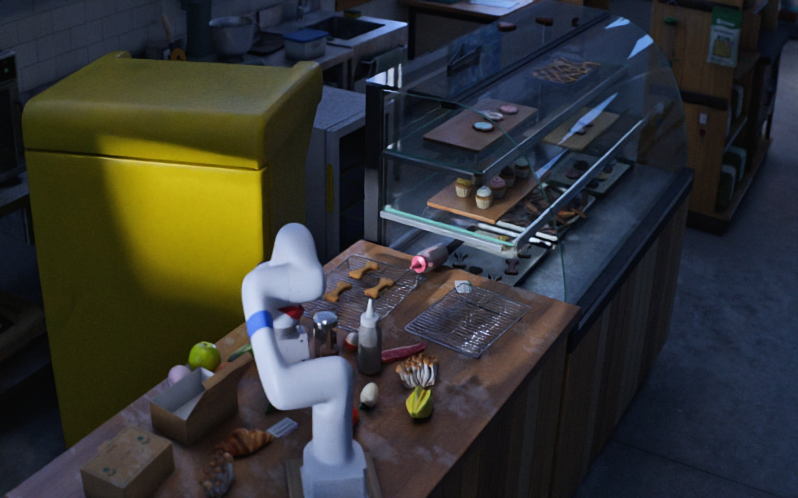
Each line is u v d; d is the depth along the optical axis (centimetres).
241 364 204.1
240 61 453.4
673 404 382.2
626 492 334.4
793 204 567.0
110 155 280.7
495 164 275.9
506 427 237.0
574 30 346.2
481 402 223.5
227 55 448.8
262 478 197.5
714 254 503.3
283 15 540.4
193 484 194.8
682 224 381.2
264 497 192.3
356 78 520.9
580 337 277.7
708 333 431.5
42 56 397.3
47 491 189.7
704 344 423.0
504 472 244.5
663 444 358.9
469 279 276.3
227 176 273.2
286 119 289.4
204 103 278.4
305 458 189.8
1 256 403.0
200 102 279.2
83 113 276.6
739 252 506.2
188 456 202.8
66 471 195.9
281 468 200.6
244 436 203.2
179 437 206.0
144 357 303.8
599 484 338.5
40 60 396.8
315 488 184.5
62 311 303.8
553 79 351.2
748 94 557.1
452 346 244.7
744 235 525.4
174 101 279.9
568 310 261.8
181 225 282.4
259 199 274.4
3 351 350.0
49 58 401.1
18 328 355.4
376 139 284.2
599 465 348.0
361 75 524.7
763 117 585.4
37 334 365.9
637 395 387.8
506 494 250.8
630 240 318.4
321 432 185.2
